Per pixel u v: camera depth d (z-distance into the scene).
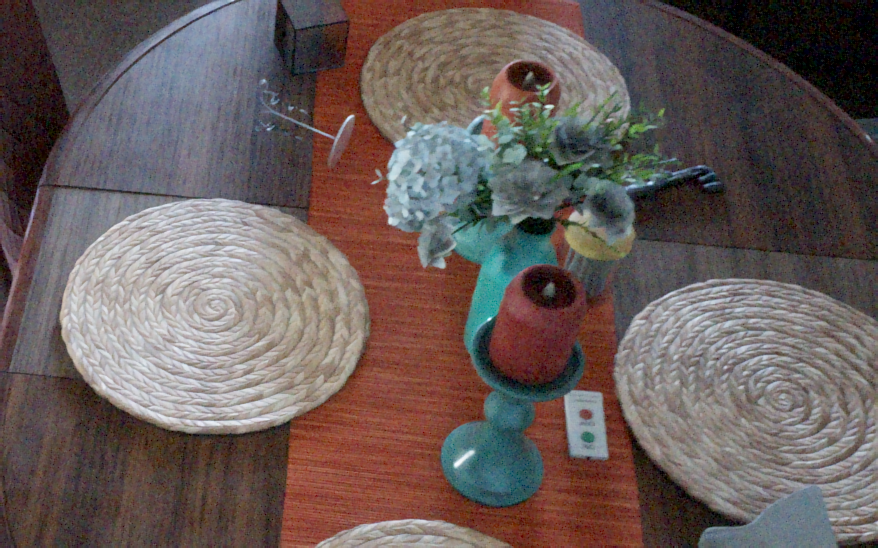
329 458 1.427
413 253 1.617
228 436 1.448
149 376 1.493
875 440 1.427
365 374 1.500
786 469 1.405
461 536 1.356
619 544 1.356
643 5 1.923
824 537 1.340
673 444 1.426
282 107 1.790
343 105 1.790
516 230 1.374
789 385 1.475
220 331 1.533
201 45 1.876
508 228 1.592
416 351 1.520
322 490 1.401
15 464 1.428
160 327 1.539
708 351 1.507
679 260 1.606
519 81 1.477
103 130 1.765
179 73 1.837
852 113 2.902
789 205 1.663
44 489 1.407
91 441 1.446
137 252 1.615
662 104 1.786
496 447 1.362
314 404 1.465
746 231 1.635
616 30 1.887
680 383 1.478
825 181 1.690
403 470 1.417
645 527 1.370
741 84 1.811
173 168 1.717
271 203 1.675
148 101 1.801
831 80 2.973
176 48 1.872
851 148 1.728
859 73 2.987
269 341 1.522
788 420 1.445
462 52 1.848
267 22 1.907
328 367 1.497
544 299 1.218
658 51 1.857
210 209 1.660
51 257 1.621
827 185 1.685
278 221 1.644
